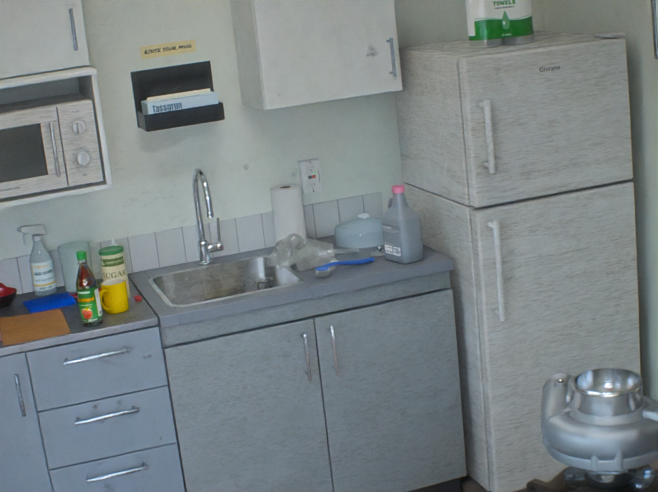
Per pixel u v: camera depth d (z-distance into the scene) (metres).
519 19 3.857
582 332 3.986
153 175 4.093
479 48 3.870
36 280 3.926
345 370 3.822
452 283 4.047
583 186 3.874
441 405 3.970
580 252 3.919
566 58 3.758
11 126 3.459
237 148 4.176
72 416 3.526
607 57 3.809
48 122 3.494
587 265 3.939
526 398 3.962
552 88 3.762
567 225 3.881
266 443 3.780
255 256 4.162
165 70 4.025
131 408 3.584
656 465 4.169
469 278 3.901
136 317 3.578
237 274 4.123
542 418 1.664
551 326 3.938
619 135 3.882
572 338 3.977
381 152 4.364
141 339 3.552
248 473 3.780
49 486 3.542
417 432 3.960
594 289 3.968
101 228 4.068
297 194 4.129
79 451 3.555
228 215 4.214
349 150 4.320
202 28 4.048
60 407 3.514
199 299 4.090
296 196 4.126
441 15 4.336
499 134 3.730
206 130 4.125
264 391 3.741
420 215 4.218
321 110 4.253
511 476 4.006
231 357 3.681
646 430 1.576
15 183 3.496
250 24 3.845
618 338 4.043
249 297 3.663
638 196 4.077
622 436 1.567
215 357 3.663
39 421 3.497
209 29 4.057
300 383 3.778
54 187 3.539
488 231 3.785
